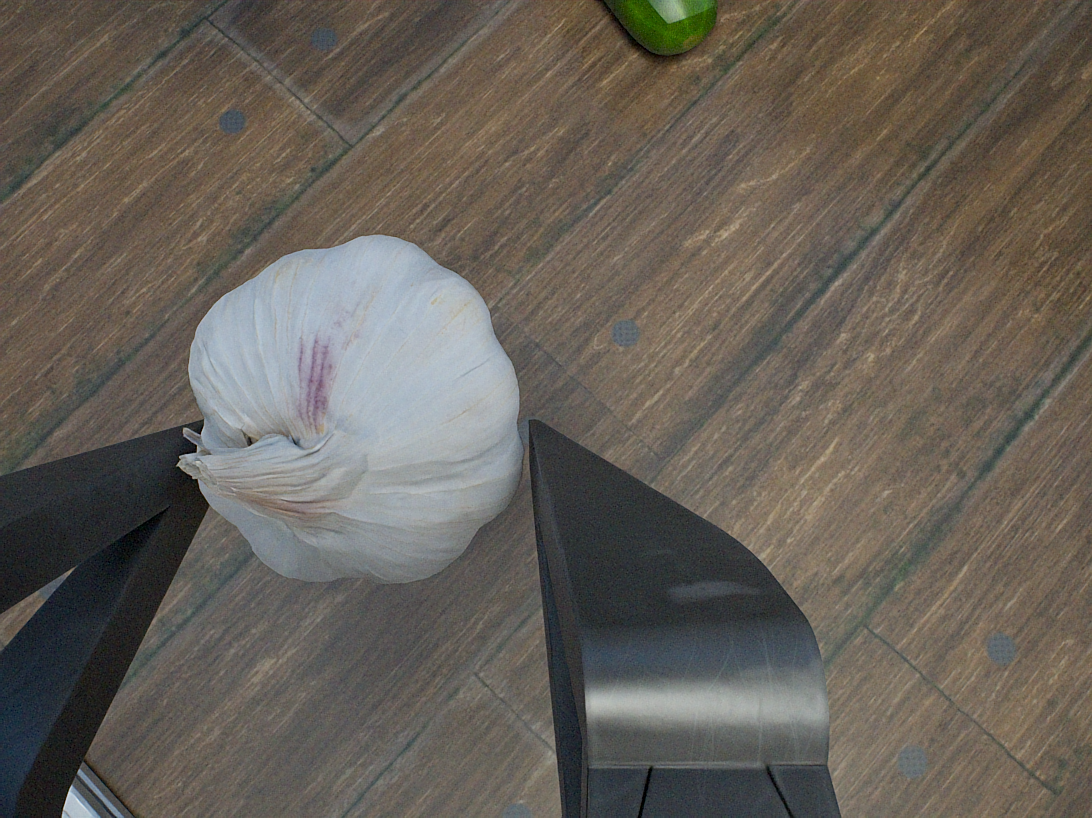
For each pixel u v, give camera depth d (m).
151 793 0.328
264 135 0.386
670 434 0.358
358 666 0.338
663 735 0.070
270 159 0.383
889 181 0.382
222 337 0.118
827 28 0.398
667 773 0.070
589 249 0.375
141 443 0.128
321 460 0.109
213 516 0.350
